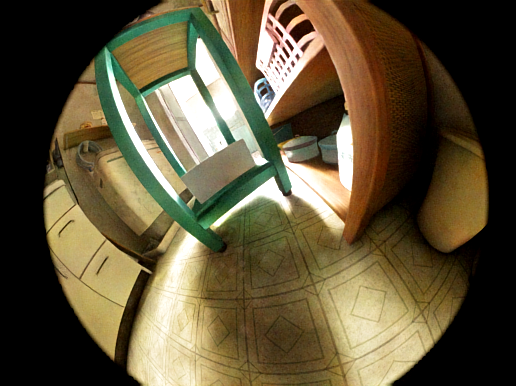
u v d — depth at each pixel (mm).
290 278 163
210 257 286
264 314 120
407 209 113
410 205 111
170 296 184
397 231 108
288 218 291
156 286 229
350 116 59
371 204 90
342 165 188
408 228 92
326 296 110
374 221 156
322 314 89
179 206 185
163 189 155
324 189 245
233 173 293
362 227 120
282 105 237
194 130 832
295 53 67
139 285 210
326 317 83
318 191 250
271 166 293
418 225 75
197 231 223
